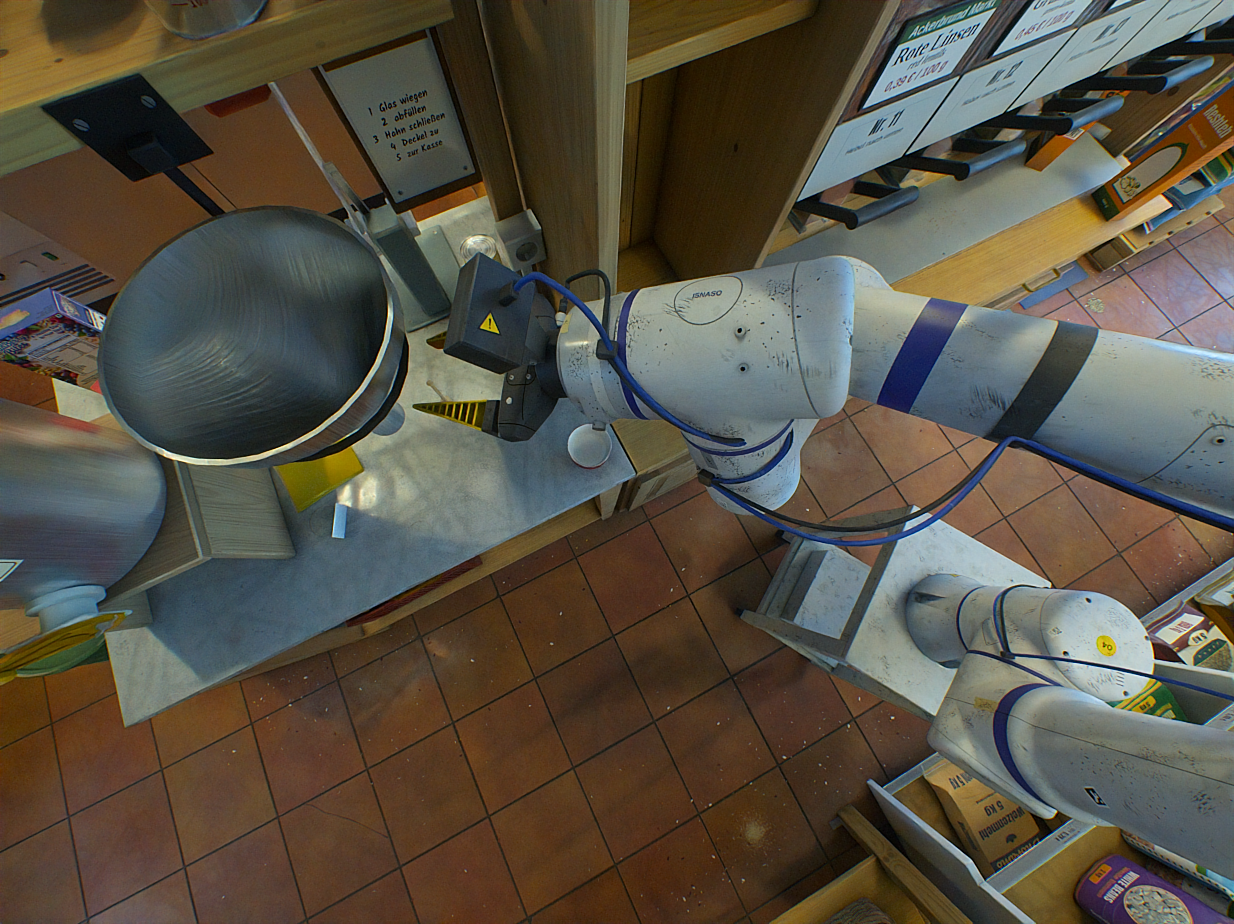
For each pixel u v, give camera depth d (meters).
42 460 0.482
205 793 1.440
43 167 1.313
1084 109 0.602
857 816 1.380
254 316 0.427
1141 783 0.406
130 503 0.567
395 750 1.477
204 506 0.648
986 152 0.582
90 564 0.540
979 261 0.967
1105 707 0.497
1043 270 0.964
